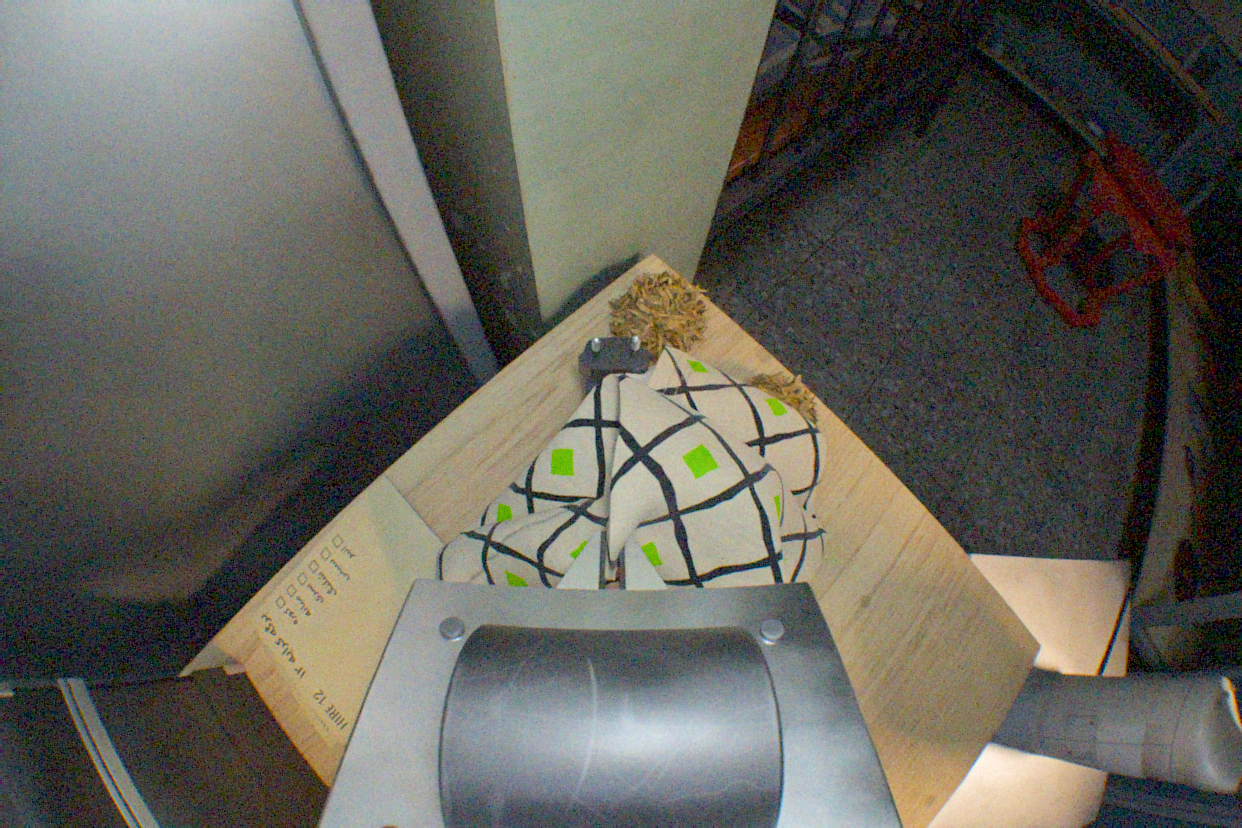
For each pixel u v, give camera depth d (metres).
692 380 0.248
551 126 0.189
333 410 0.283
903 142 1.291
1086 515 0.838
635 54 0.185
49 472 0.113
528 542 0.192
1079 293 1.126
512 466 0.284
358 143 0.158
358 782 0.061
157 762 0.105
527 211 0.224
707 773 0.055
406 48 0.183
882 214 1.134
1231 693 0.095
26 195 0.059
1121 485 0.872
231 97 0.107
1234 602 0.313
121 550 0.176
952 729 0.226
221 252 0.148
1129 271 1.239
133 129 0.083
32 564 0.113
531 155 0.195
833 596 0.263
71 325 0.100
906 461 0.875
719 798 0.053
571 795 0.054
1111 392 0.987
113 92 0.069
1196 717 0.106
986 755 0.267
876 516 0.282
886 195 1.167
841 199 1.139
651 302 0.292
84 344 0.109
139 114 0.082
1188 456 0.743
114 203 0.093
